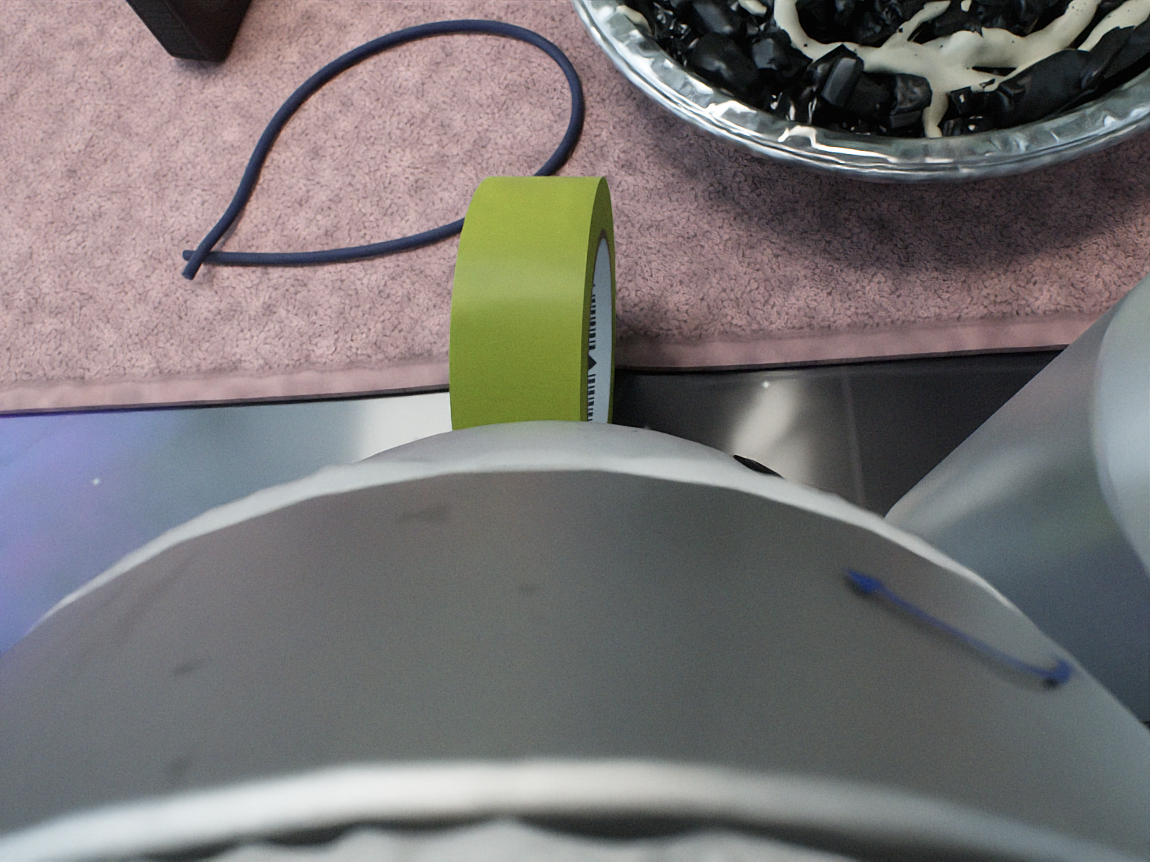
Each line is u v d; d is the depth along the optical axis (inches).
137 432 11.01
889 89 9.43
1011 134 8.70
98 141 12.45
